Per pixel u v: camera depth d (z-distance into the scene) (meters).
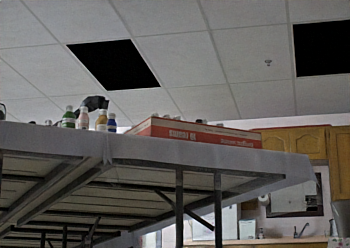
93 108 3.209
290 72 5.974
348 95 6.586
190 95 6.572
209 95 6.574
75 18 4.900
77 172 2.478
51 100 6.704
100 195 2.929
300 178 2.434
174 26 5.038
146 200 3.043
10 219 3.604
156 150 2.159
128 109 6.999
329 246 4.786
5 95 6.556
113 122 2.232
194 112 7.105
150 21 4.952
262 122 7.293
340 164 6.679
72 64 5.774
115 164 2.199
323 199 6.923
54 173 2.395
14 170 2.434
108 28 5.069
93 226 3.415
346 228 4.956
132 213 3.416
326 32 5.158
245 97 6.636
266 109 7.012
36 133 2.015
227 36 5.217
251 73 5.995
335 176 6.647
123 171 2.437
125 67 5.855
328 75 6.049
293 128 6.896
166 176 2.523
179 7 4.734
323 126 6.841
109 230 4.045
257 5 4.707
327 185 6.955
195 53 5.545
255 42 5.330
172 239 7.128
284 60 5.699
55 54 5.557
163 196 2.596
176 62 5.736
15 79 6.126
